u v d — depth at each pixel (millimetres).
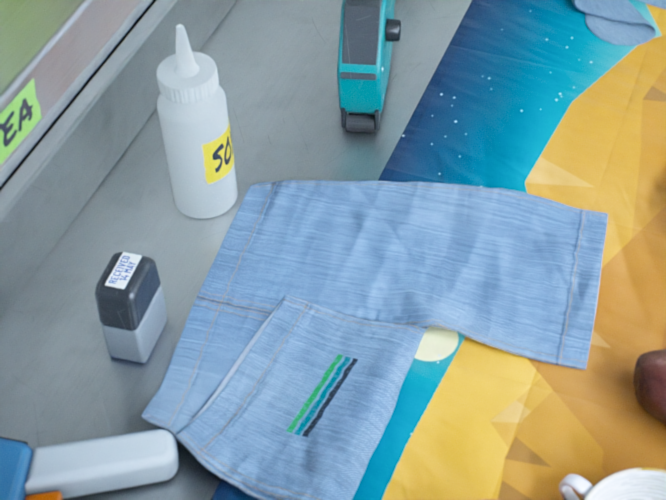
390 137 1264
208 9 1361
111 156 1227
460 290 1111
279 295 1114
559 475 982
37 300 1118
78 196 1183
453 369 1056
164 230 1177
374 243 1156
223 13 1400
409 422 1019
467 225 1170
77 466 955
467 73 1331
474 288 1114
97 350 1077
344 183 1213
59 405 1037
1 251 1077
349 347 1060
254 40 1378
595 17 1393
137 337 1041
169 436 978
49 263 1149
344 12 1216
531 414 1023
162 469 967
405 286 1110
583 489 918
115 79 1199
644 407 997
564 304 1100
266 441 1000
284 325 1086
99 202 1204
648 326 1086
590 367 1056
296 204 1191
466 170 1227
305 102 1304
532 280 1120
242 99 1308
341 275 1128
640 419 1018
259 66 1346
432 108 1292
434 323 1064
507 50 1358
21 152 1125
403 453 998
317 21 1401
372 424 991
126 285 1017
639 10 1405
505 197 1186
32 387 1050
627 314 1096
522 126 1271
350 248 1152
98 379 1055
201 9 1344
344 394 1020
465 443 1004
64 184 1153
